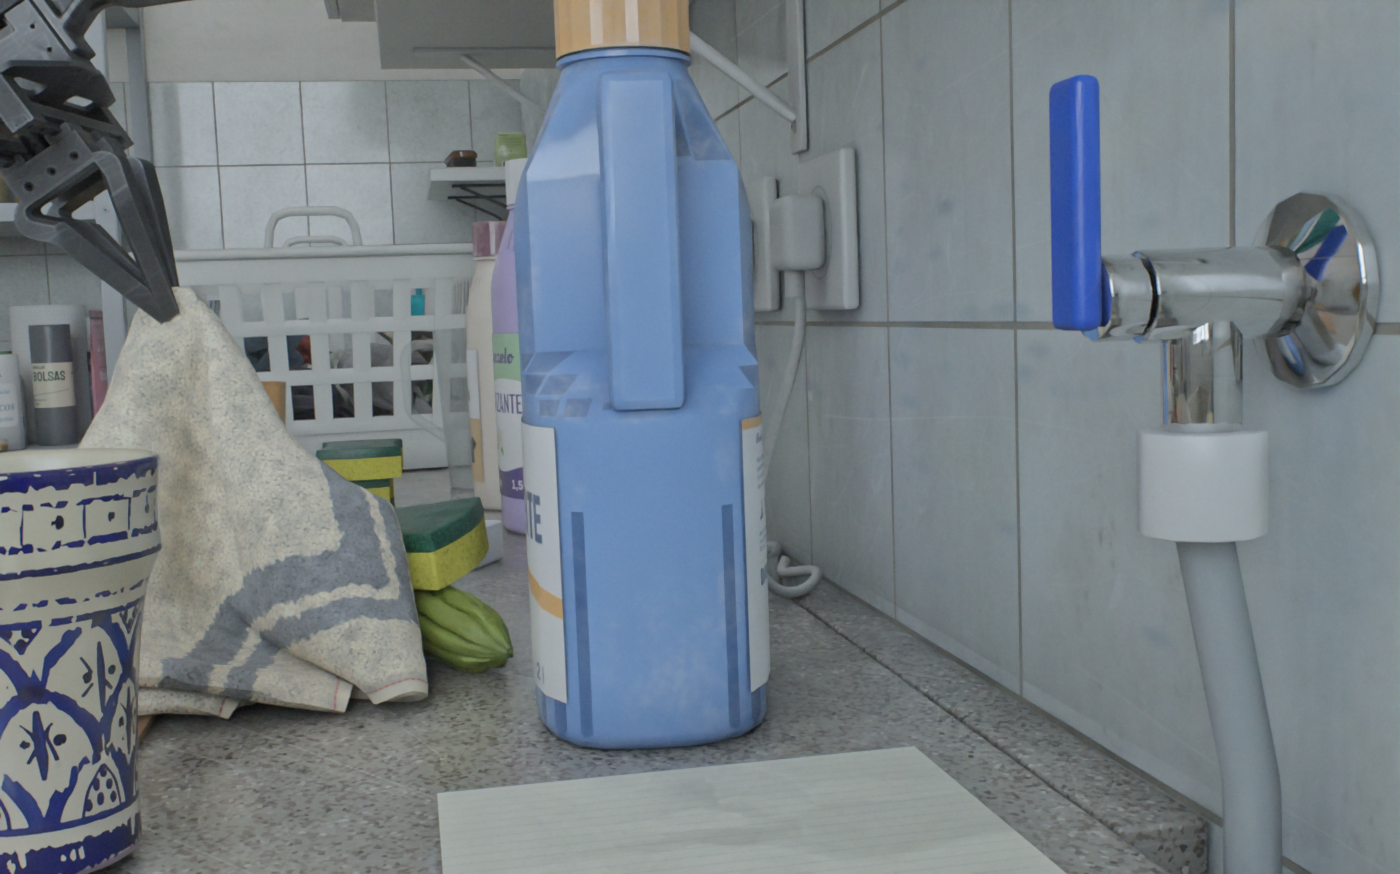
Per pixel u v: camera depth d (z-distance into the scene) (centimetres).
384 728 56.6
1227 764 37.8
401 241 264.5
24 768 40.3
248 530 62.1
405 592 62.7
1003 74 55.7
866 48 71.5
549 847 43.0
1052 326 52.7
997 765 49.4
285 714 59.2
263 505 61.8
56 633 40.1
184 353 66.3
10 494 38.6
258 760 53.1
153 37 254.1
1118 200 47.4
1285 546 39.3
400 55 128.3
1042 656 55.1
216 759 53.4
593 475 51.3
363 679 58.9
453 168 227.0
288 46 258.6
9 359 223.0
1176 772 45.7
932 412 65.3
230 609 68.6
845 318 77.3
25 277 252.6
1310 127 37.2
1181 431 36.4
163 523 64.3
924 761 49.7
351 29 260.4
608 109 50.1
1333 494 37.1
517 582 86.6
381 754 53.3
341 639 59.3
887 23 68.3
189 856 43.7
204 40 255.8
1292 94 37.9
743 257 55.6
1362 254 34.8
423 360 159.9
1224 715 37.4
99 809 41.7
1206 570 36.8
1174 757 45.8
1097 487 49.9
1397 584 34.9
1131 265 35.5
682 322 51.3
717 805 46.1
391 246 147.9
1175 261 35.7
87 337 239.1
